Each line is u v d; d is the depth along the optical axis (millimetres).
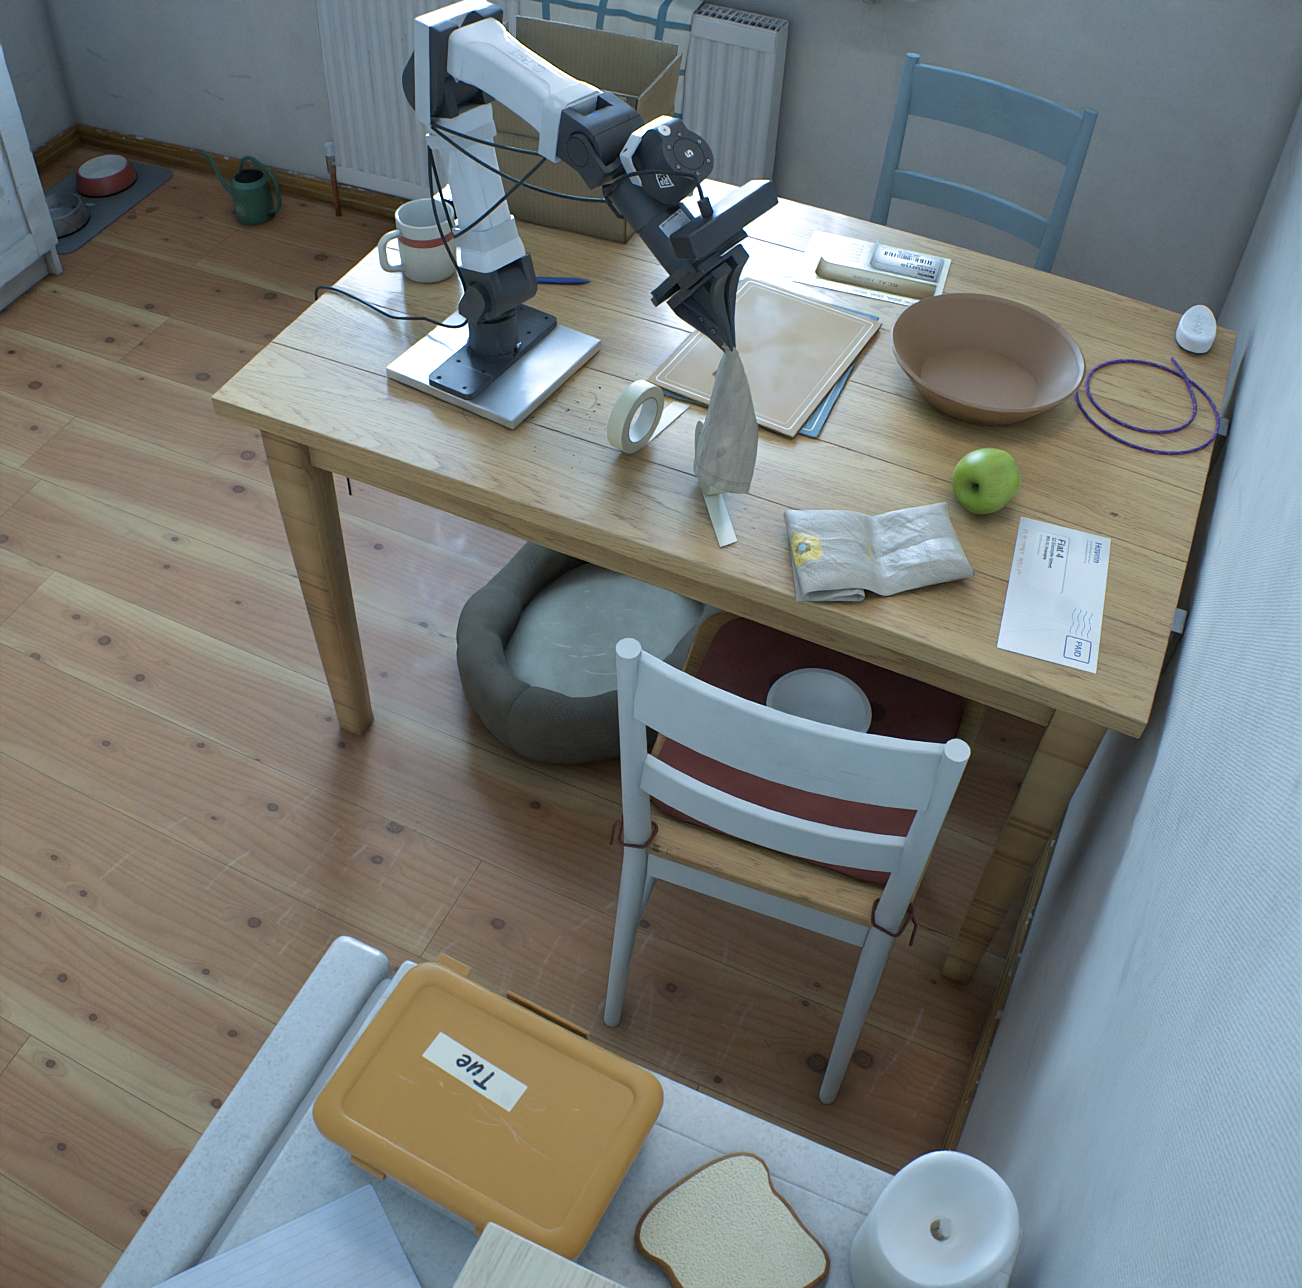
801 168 2699
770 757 1233
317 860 2059
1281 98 2146
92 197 3346
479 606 2236
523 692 2093
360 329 1742
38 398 2796
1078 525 1527
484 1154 856
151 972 1923
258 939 1966
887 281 1839
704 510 1525
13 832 2074
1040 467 1591
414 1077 890
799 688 1636
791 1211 892
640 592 2380
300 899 2013
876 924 1492
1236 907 765
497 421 1612
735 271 1298
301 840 2082
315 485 1778
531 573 2346
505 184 1885
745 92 2520
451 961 956
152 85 3303
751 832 1382
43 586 2429
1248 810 829
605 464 1573
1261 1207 513
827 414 1637
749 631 1747
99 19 3206
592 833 2104
